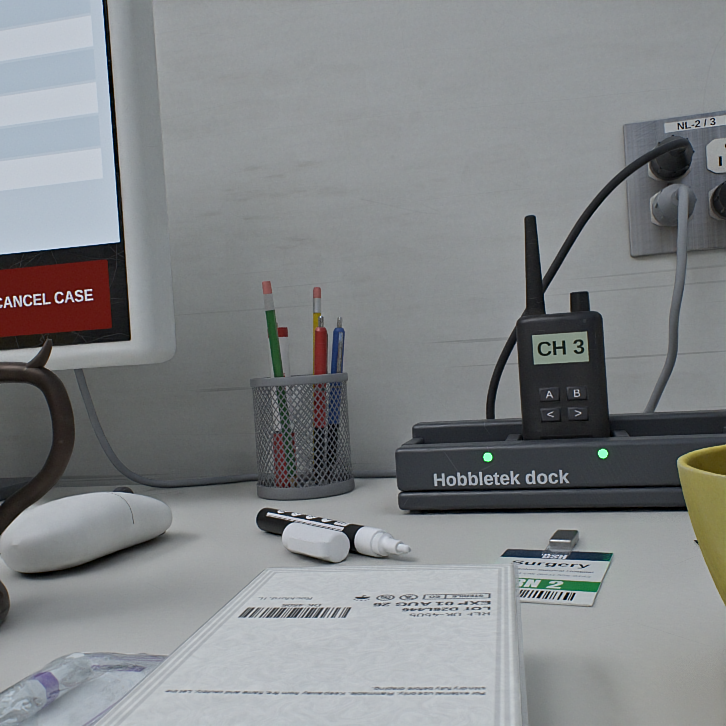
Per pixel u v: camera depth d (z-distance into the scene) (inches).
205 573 16.48
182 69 31.34
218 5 30.93
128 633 12.99
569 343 21.11
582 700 9.47
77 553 16.99
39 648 12.58
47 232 23.19
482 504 20.64
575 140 27.79
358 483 27.33
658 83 27.12
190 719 6.43
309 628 8.43
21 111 23.32
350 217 29.79
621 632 11.61
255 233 30.72
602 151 27.58
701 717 8.90
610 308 27.59
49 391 13.12
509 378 28.46
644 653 10.79
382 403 29.60
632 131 27.19
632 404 27.47
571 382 21.12
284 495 24.74
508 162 28.36
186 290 31.46
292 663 7.48
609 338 27.62
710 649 10.81
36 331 23.29
